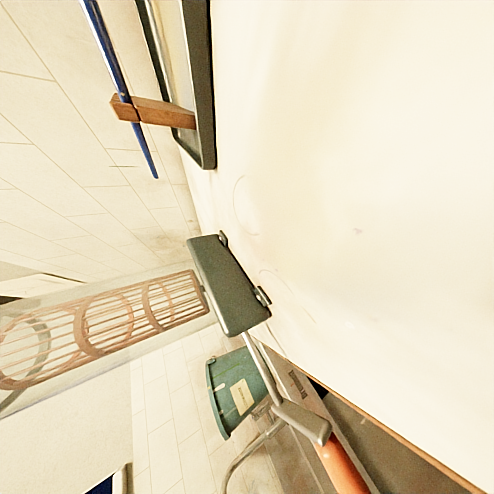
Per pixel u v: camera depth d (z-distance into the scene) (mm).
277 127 70
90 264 560
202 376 701
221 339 823
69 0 163
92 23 79
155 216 479
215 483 509
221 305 188
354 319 75
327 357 114
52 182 298
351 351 86
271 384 181
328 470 112
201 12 78
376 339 68
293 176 73
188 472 516
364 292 64
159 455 531
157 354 734
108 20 181
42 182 292
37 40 175
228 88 91
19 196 297
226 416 350
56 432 532
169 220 519
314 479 537
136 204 414
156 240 588
